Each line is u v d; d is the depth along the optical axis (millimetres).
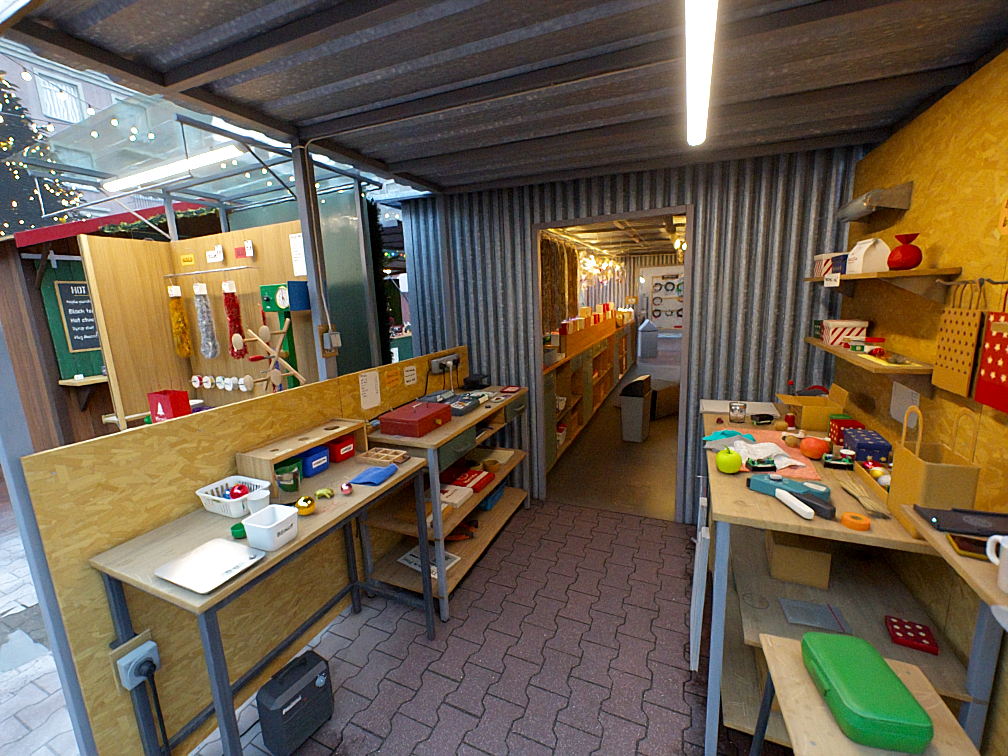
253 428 1623
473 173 2504
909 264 1366
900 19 1114
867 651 905
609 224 4613
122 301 2467
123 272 2466
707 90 1327
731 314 2442
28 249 3734
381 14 995
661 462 3758
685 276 2497
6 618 2200
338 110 1655
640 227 4689
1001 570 700
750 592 1438
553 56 1294
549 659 1791
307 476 1655
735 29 1112
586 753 1419
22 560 2723
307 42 1102
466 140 1954
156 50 1232
